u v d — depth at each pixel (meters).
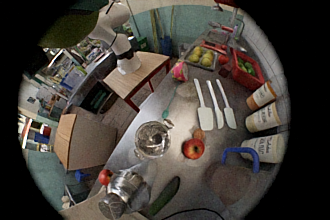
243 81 0.248
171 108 0.295
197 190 0.165
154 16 0.898
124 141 0.288
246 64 0.223
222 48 0.344
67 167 0.381
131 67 0.423
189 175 0.194
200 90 0.284
